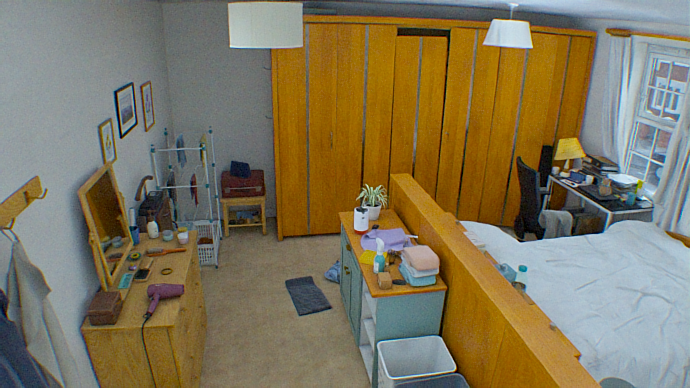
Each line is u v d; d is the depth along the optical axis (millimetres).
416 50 4105
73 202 2043
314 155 4341
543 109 4350
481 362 2110
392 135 4400
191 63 4379
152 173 3641
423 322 2555
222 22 4281
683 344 2205
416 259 2441
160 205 3211
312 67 4011
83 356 1999
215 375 2834
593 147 4646
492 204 4862
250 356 3020
